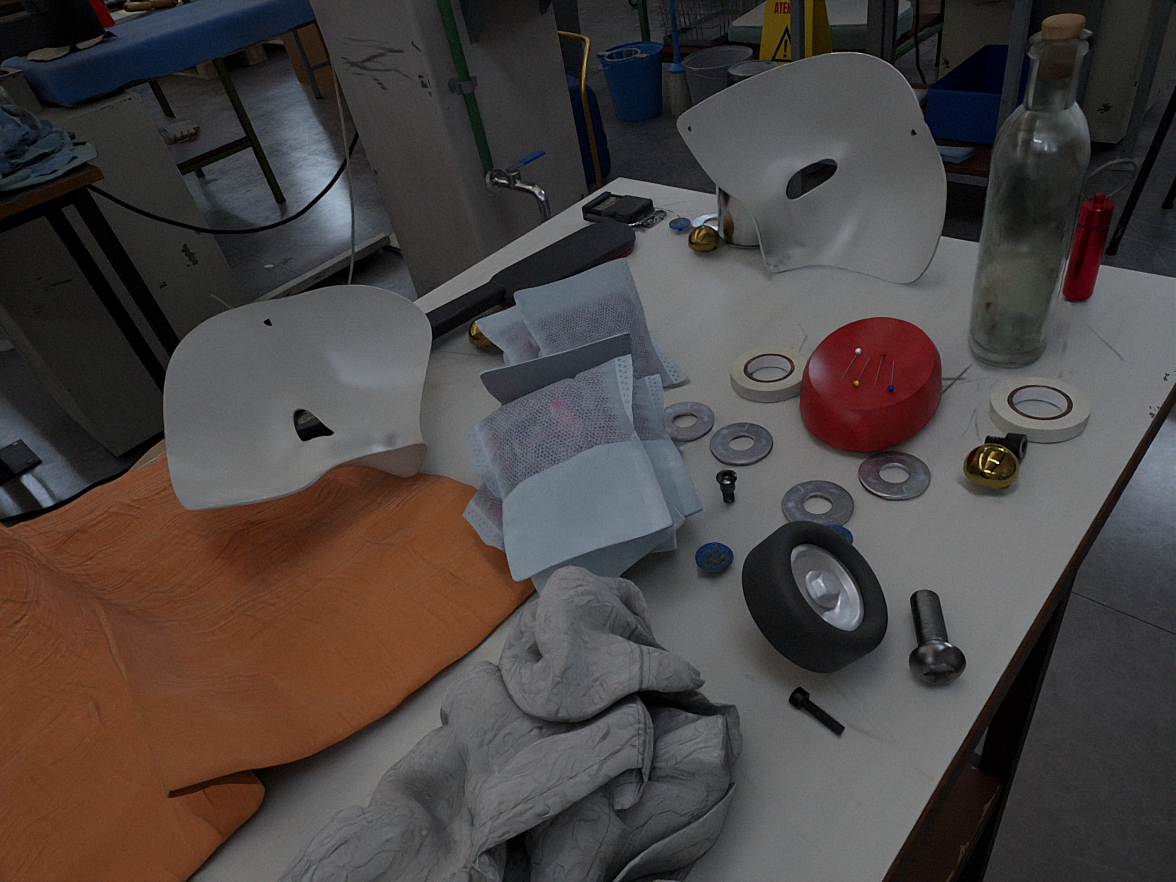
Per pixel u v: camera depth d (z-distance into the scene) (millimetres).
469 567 412
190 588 429
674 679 287
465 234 1703
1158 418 416
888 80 496
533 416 368
